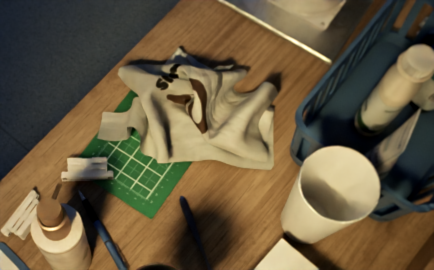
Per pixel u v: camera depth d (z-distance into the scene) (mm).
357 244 780
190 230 785
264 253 776
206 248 778
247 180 805
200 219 789
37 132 1808
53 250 627
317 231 698
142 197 795
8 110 1829
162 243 779
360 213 677
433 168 790
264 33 873
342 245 780
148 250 776
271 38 870
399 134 690
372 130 797
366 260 774
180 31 873
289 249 716
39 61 1880
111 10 1936
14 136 1804
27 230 773
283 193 800
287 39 864
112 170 806
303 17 864
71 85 1855
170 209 793
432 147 816
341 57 736
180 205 793
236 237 782
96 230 784
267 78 851
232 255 775
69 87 1853
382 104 739
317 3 841
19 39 1902
